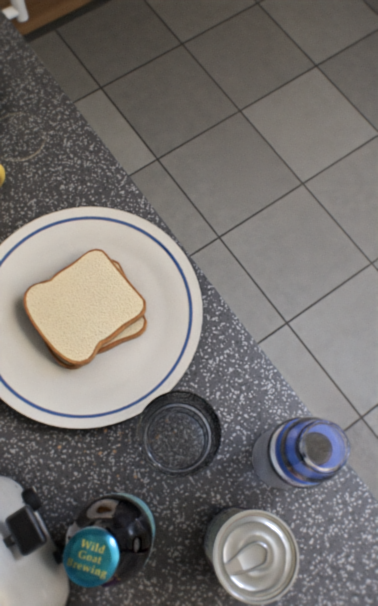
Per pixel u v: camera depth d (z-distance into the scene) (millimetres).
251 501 598
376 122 1852
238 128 1825
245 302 1634
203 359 646
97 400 614
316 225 1723
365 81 1904
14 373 619
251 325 1613
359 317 1632
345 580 577
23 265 662
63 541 579
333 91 1886
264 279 1659
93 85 1858
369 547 588
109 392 619
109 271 640
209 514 592
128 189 712
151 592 567
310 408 1543
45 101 750
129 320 622
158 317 652
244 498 599
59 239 674
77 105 1830
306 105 1864
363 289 1661
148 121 1821
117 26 1940
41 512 587
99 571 340
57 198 705
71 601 562
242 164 1782
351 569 580
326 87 1890
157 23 1951
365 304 1646
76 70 1874
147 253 672
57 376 625
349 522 595
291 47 1939
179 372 619
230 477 605
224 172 1770
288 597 570
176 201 1731
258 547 488
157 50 1913
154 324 649
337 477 609
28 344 636
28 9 1949
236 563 480
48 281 633
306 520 594
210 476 605
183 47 1922
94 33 1927
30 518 438
